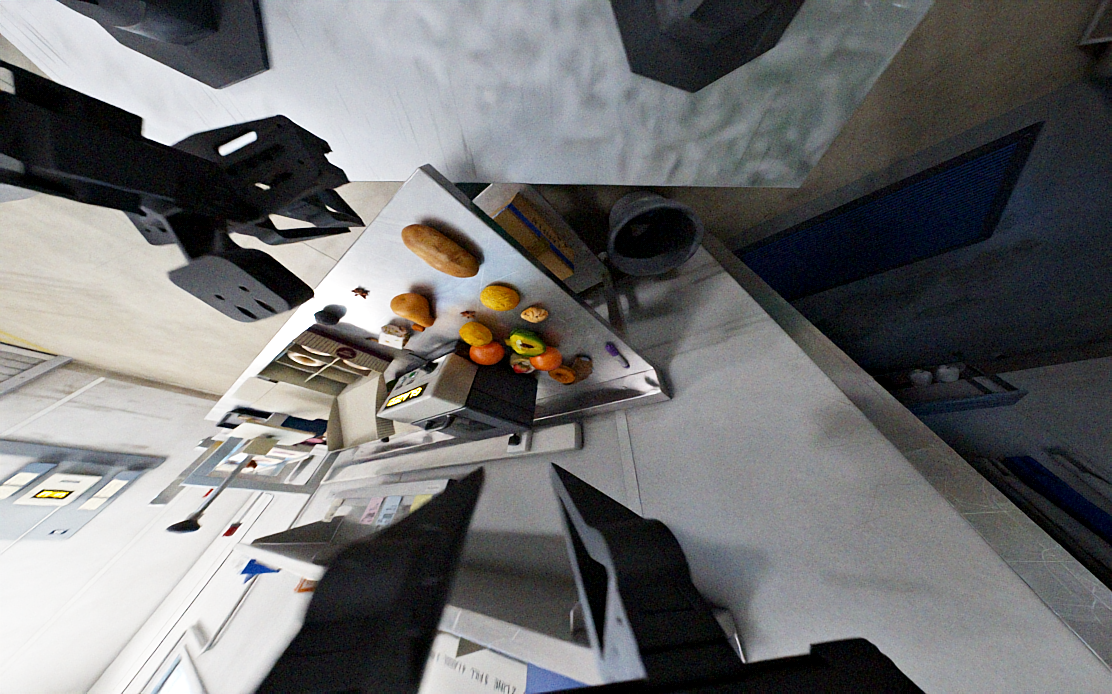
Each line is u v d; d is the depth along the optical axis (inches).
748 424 23.75
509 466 37.35
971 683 12.04
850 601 15.13
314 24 12.14
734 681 1.99
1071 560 12.42
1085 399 67.02
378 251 18.43
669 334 36.05
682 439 26.20
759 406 24.17
